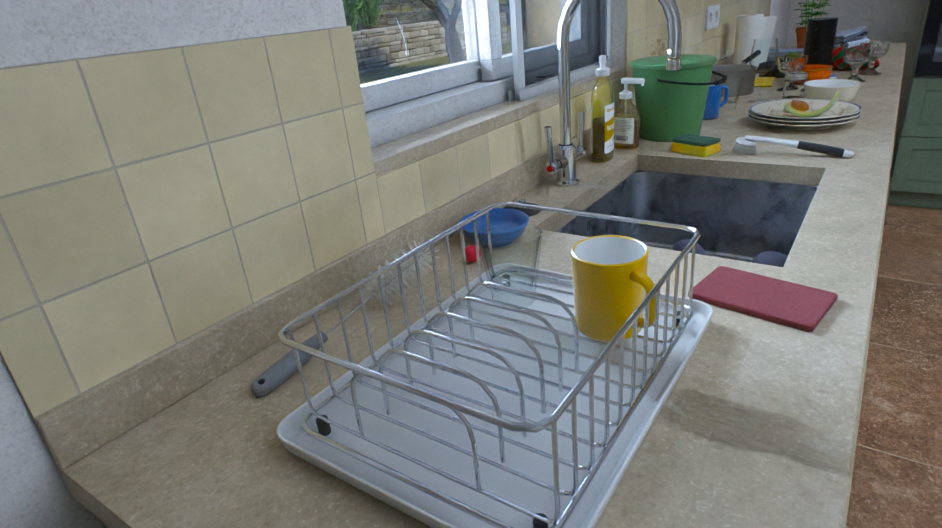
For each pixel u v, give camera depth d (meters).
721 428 0.534
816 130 1.475
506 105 1.200
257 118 0.676
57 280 0.534
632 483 0.484
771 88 2.053
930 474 1.585
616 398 0.579
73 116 0.523
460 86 1.206
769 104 1.632
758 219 1.309
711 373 0.609
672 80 1.412
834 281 0.763
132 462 0.559
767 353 0.632
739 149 1.339
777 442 0.512
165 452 0.568
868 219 0.938
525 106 1.186
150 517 0.494
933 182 3.162
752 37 2.311
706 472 0.488
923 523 1.450
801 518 0.439
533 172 1.229
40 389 0.537
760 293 0.734
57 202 0.523
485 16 1.179
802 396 0.564
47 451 0.558
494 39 1.205
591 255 0.668
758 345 0.647
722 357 0.632
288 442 0.534
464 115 1.137
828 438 0.511
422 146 0.939
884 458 1.650
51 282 0.530
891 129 1.423
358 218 0.838
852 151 1.284
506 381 0.620
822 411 0.543
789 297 0.719
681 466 0.496
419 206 0.947
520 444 0.503
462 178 1.033
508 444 0.532
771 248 1.314
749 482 0.474
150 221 0.594
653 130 1.497
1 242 0.494
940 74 2.951
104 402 0.578
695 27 2.043
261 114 0.680
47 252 0.523
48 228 0.521
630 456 0.483
